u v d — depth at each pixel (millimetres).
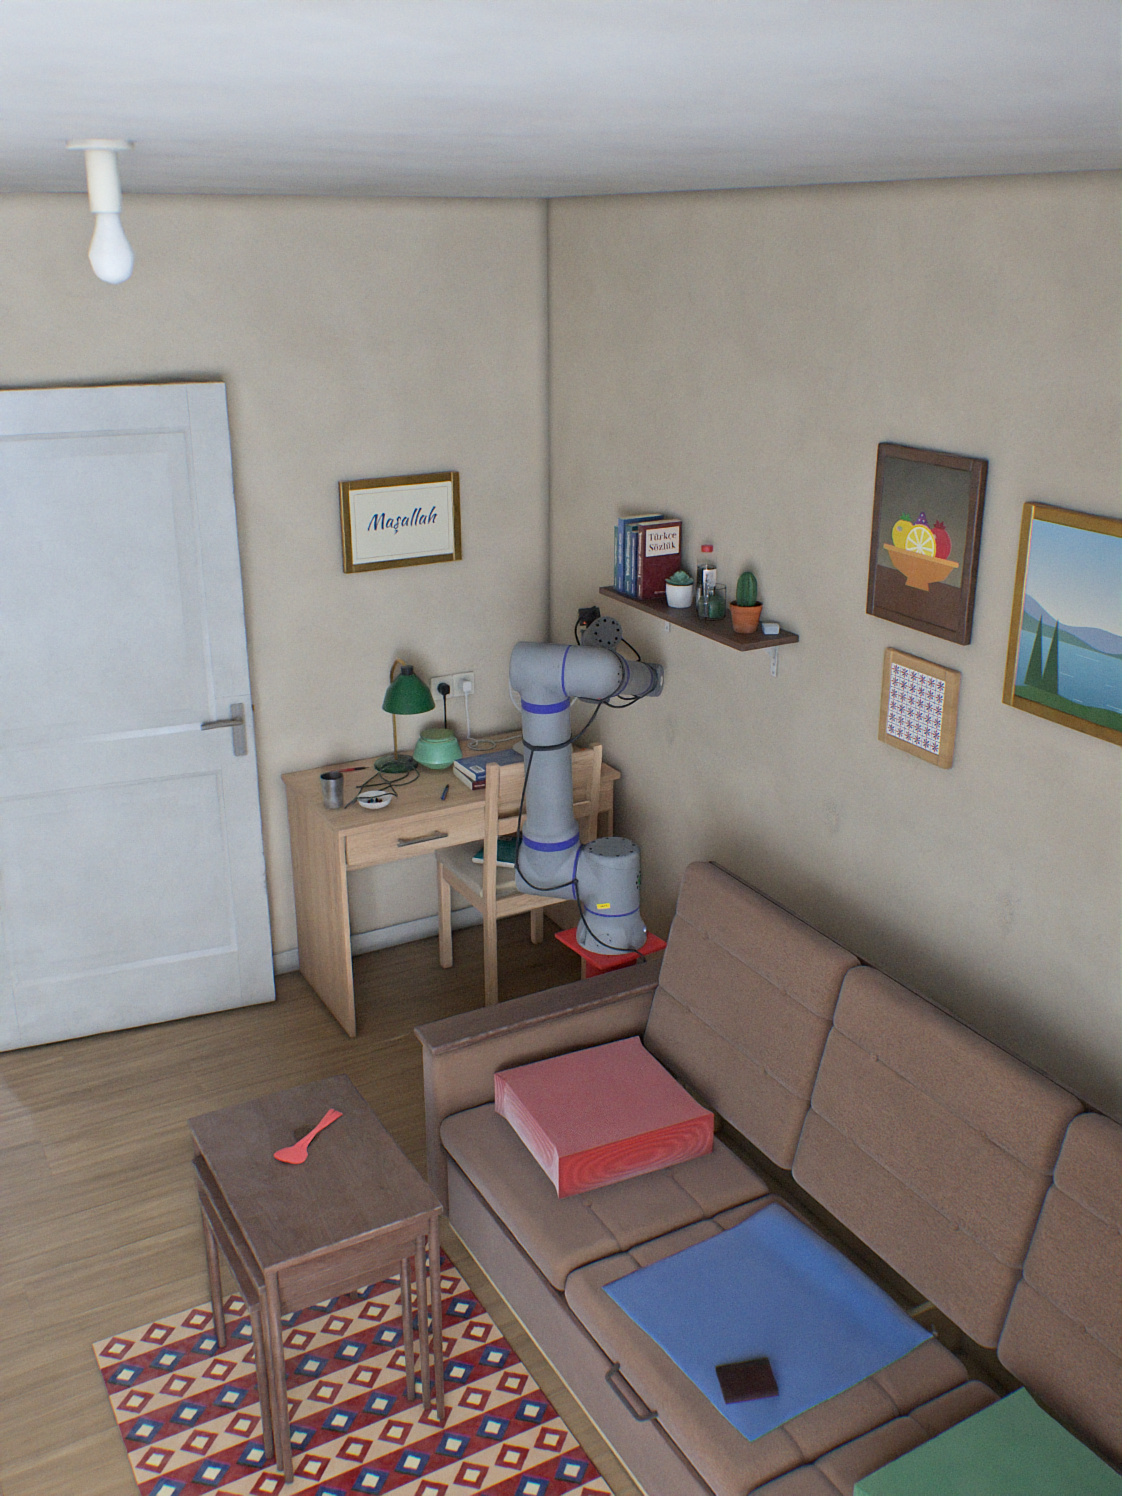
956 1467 2324
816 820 3843
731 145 1918
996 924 3299
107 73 1048
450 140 1798
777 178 3053
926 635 3343
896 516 3335
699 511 4088
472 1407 3088
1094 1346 2479
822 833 3829
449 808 4411
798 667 3800
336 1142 3072
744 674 4027
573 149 1996
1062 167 2590
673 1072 3584
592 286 4397
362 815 4355
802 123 1542
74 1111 4147
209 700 4327
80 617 4105
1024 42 895
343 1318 3343
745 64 1006
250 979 4668
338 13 769
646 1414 2629
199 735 4342
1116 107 1360
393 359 4461
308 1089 3263
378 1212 2851
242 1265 2923
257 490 4372
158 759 4319
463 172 2711
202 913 4537
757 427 3781
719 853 4301
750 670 3997
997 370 3014
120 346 4051
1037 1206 2621
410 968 4949
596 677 3587
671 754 4451
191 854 4460
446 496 4668
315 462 4436
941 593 3246
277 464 4379
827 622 3659
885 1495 2273
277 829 4752
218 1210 2974
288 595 4524
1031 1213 2624
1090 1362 2480
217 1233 3017
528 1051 3547
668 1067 3599
